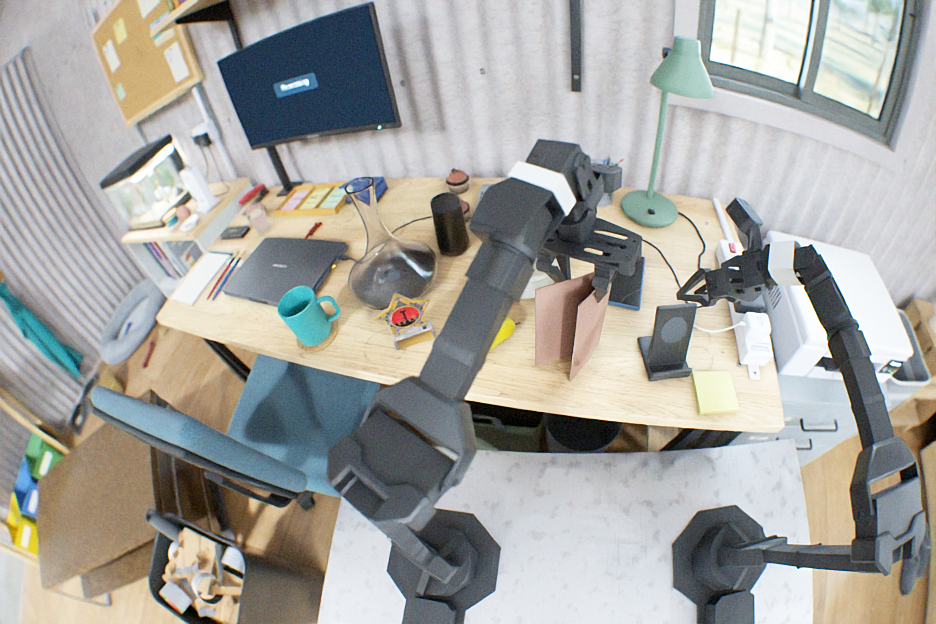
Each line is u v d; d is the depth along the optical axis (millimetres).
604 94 791
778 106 638
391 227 921
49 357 1225
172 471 929
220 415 1435
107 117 989
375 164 1107
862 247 821
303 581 835
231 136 1077
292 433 862
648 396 567
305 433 861
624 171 946
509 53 761
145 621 720
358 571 569
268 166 1167
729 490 590
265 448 836
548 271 456
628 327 657
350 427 866
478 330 306
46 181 1072
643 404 560
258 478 527
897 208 657
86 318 1619
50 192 1129
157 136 1087
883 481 857
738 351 590
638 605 486
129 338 1692
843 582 678
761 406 520
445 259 819
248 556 652
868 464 200
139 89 857
